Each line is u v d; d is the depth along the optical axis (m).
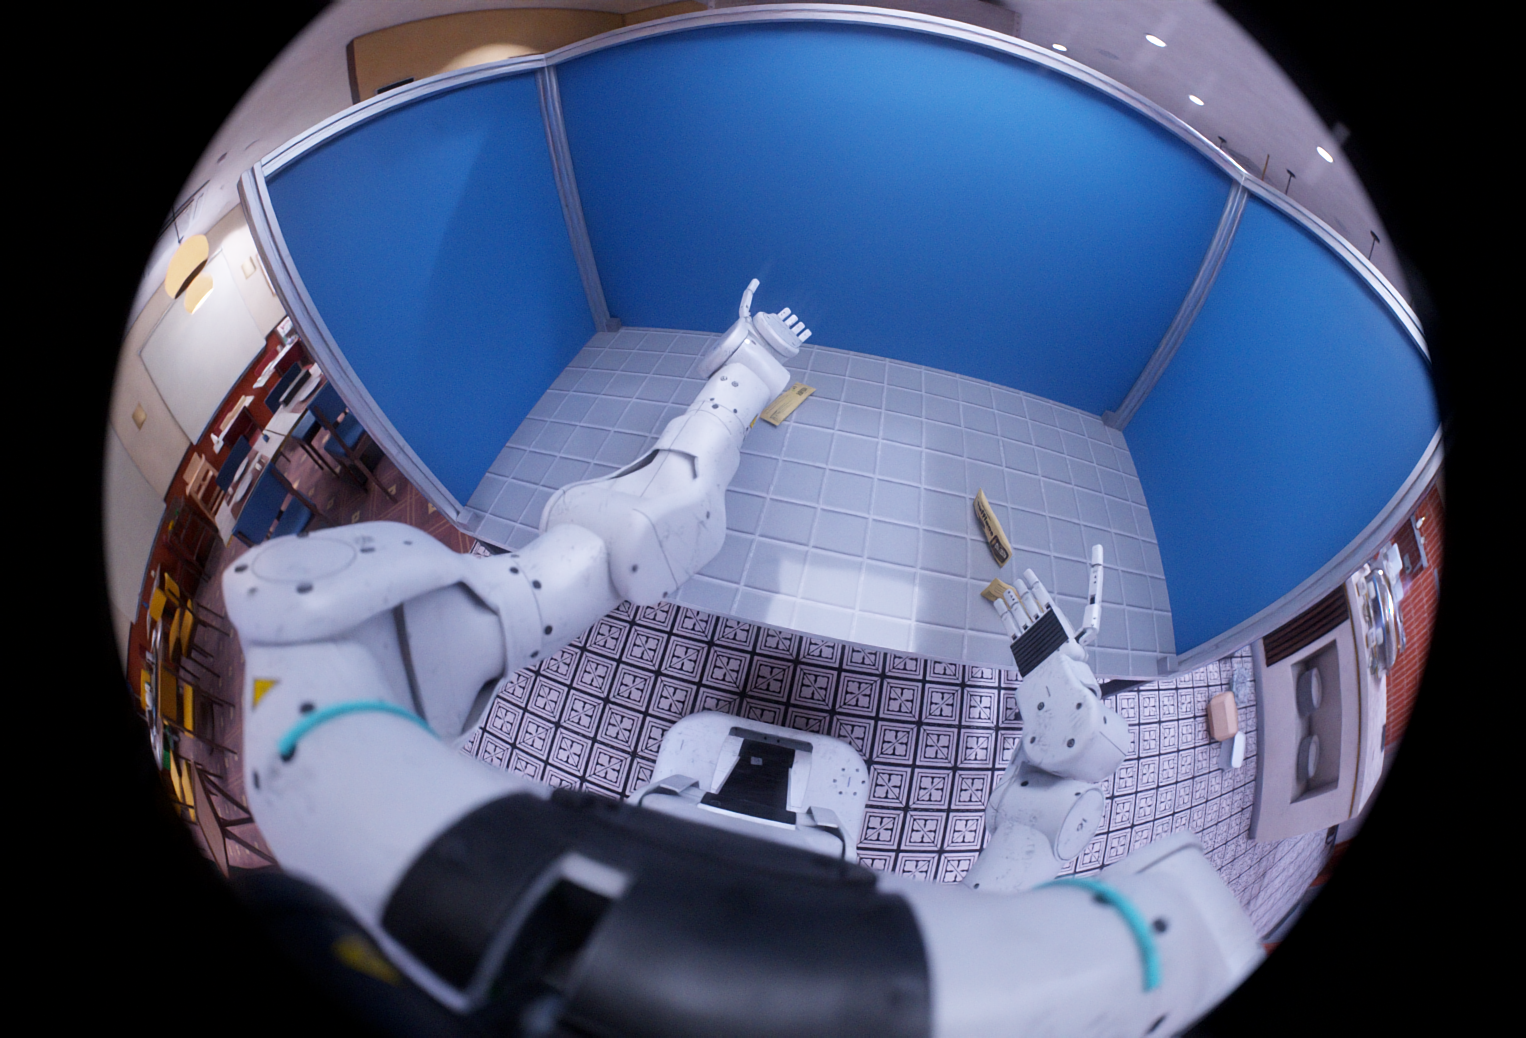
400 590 0.139
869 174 0.692
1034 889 0.073
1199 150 0.274
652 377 1.053
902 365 1.084
